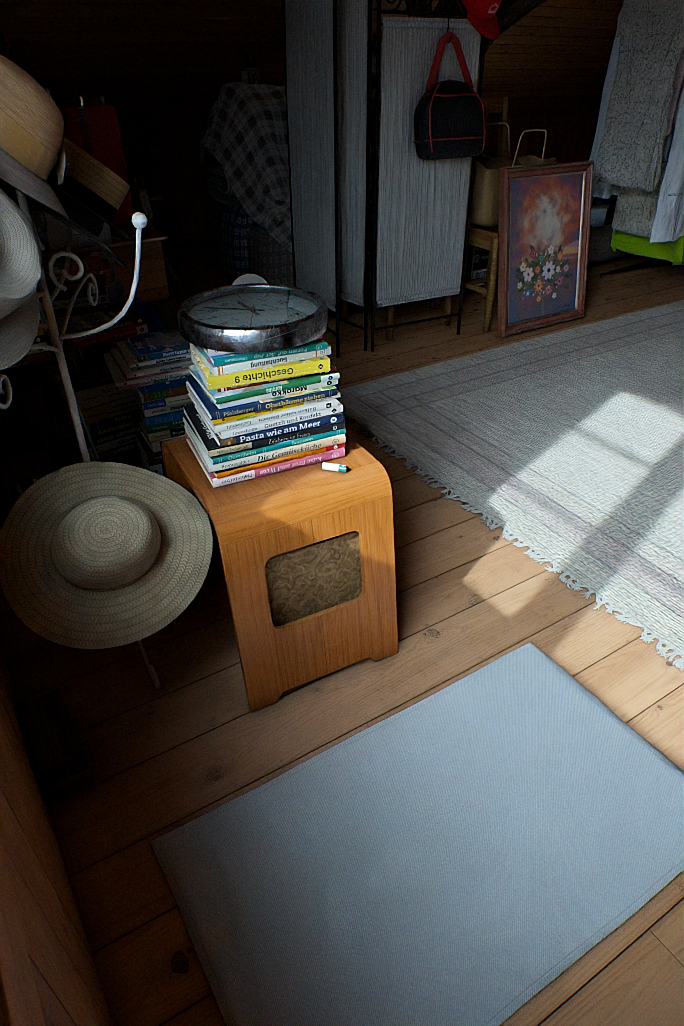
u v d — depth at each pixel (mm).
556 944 1016
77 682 1461
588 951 1011
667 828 1169
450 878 1103
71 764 1199
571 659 1509
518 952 1008
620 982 975
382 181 2660
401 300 2985
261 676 1364
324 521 1287
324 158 2624
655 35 2910
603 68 5261
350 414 2513
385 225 2768
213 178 3467
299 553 1318
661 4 2855
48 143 949
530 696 1417
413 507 2017
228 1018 938
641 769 1268
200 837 1164
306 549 1320
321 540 1301
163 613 1206
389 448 2311
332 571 1382
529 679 1455
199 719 1379
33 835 860
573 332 3235
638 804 1208
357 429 2420
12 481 1801
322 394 1284
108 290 2542
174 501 1268
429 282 3005
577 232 3218
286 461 1313
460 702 1406
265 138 3168
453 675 1473
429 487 2104
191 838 1163
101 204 1174
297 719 1378
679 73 2933
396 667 1493
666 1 2833
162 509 1246
